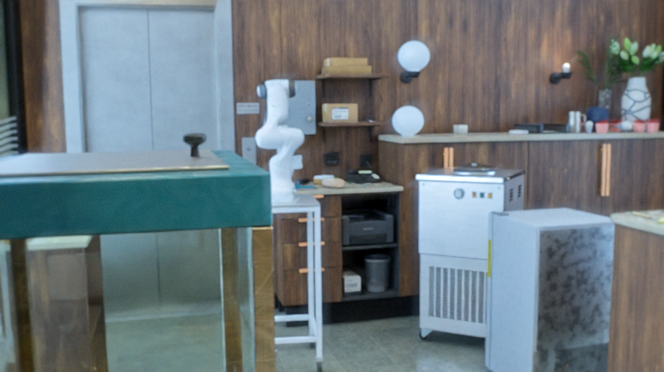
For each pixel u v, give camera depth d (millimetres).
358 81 4657
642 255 2417
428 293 3896
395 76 4721
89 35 4272
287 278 4171
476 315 3769
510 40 4913
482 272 3772
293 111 4480
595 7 5062
